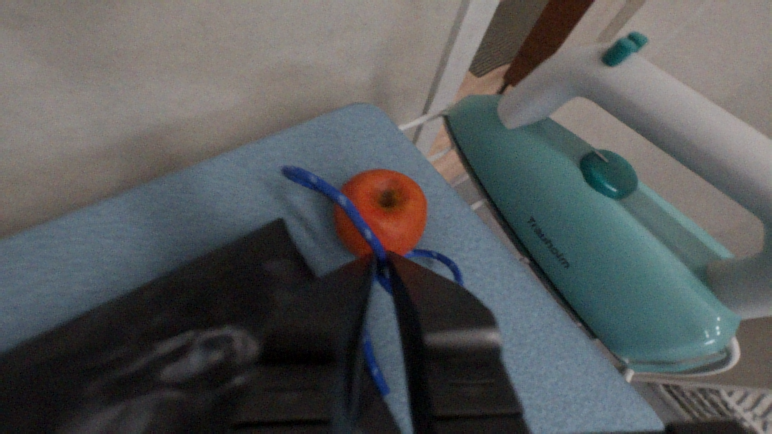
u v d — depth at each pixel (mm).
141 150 246
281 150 233
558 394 186
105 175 243
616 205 195
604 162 202
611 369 201
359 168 239
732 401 844
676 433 56
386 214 162
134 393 134
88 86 189
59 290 162
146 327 140
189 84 228
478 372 65
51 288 162
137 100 214
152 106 224
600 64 167
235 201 205
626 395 194
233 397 147
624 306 193
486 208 1329
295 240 201
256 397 59
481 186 269
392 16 302
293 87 294
